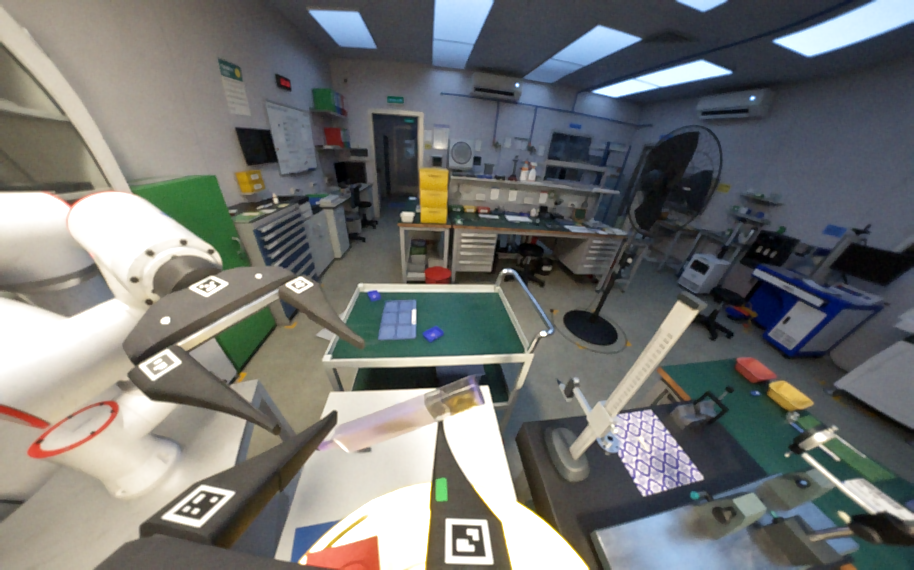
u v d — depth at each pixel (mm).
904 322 1399
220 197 1343
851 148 1967
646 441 570
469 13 2191
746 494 357
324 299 227
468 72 3985
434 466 128
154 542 61
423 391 768
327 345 1872
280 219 1803
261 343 1813
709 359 2075
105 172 739
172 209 1037
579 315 2473
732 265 3176
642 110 4575
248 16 1798
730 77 2595
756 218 2708
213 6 1448
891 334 1785
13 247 266
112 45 954
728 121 3072
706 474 500
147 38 1086
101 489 425
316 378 1598
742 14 1555
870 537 264
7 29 551
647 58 2647
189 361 144
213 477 95
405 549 205
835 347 2121
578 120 4612
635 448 554
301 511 469
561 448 517
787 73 2176
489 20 2349
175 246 185
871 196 1873
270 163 2416
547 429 573
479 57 3417
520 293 2848
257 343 1722
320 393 1504
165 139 1278
